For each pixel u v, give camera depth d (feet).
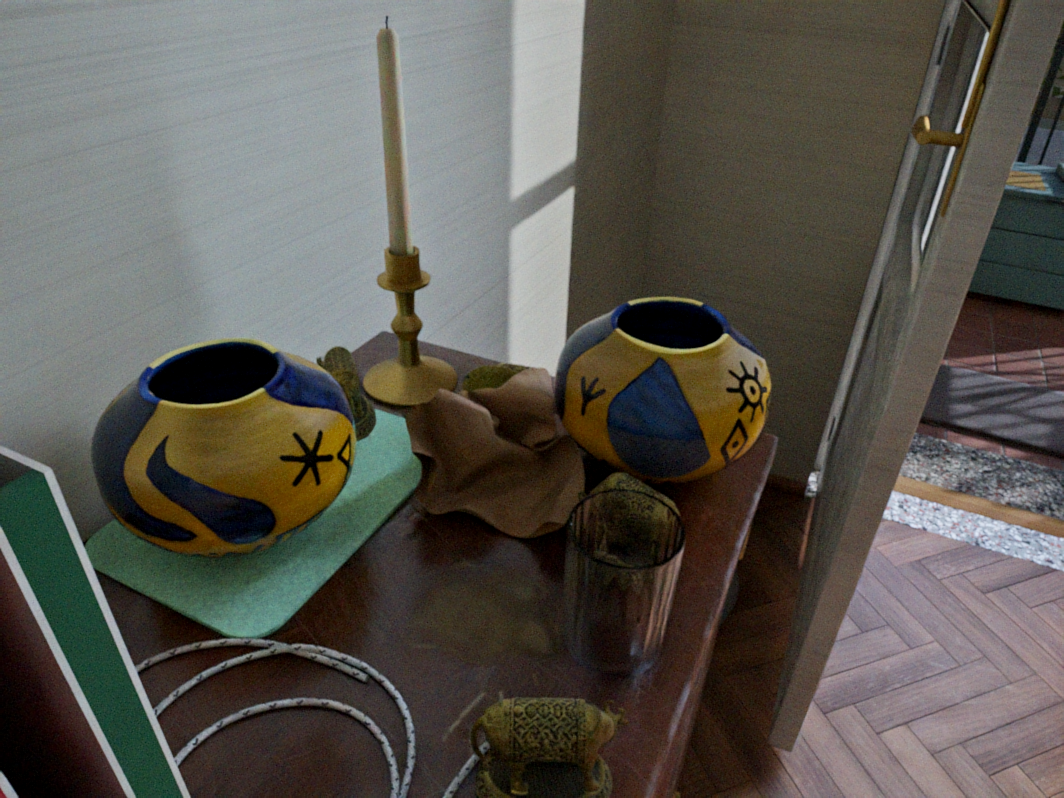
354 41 2.269
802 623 4.540
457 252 3.194
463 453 1.847
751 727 4.514
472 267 3.353
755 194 5.346
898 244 4.588
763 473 2.048
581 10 3.678
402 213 2.059
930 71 4.869
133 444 1.458
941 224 2.719
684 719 2.332
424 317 3.086
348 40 2.244
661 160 5.525
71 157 1.569
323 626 1.568
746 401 1.751
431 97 2.718
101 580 1.654
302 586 1.640
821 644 3.800
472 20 2.826
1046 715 4.609
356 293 2.620
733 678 4.809
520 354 4.127
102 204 1.664
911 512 6.219
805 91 4.879
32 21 1.423
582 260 4.639
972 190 2.530
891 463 3.152
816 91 4.850
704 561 1.758
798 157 5.097
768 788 4.192
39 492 0.300
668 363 1.737
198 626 1.557
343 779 1.290
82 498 1.816
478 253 3.370
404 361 2.312
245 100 1.953
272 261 2.203
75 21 1.498
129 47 1.620
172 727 1.361
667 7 4.855
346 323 2.613
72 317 1.669
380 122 2.489
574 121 3.962
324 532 1.785
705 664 2.483
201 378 1.843
